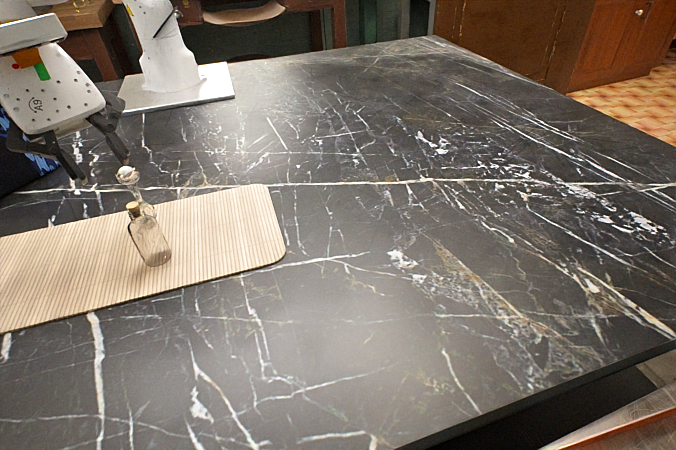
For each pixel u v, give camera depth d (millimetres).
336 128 890
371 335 453
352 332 458
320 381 412
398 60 1262
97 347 459
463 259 543
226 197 684
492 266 530
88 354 452
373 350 438
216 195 691
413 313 475
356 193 682
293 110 983
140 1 961
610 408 870
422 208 639
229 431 376
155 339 464
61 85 475
